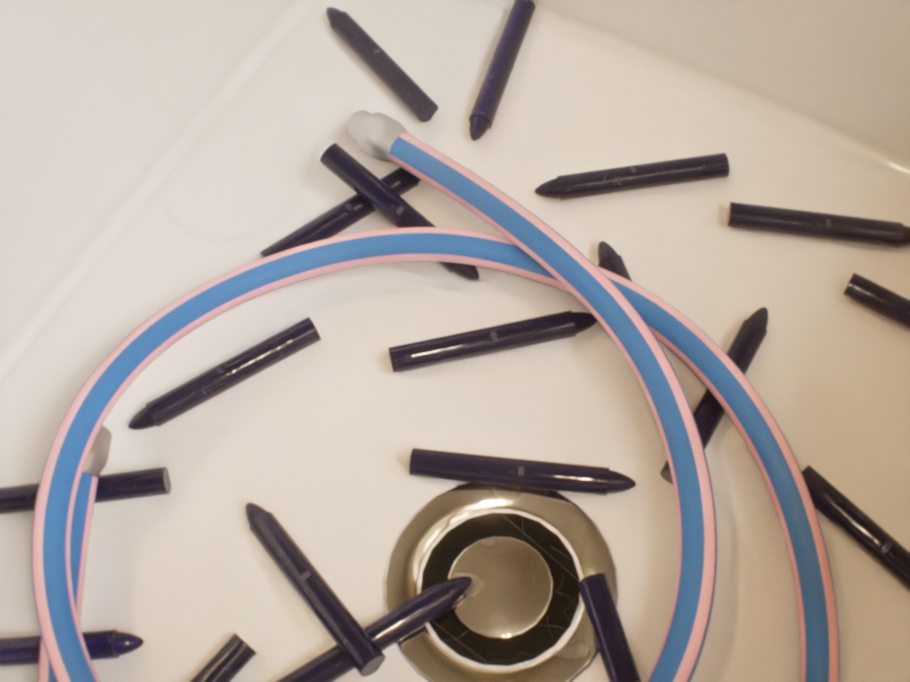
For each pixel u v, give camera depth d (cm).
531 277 47.9
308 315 49.5
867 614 42.2
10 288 47.7
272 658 42.7
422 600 42.4
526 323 47.5
